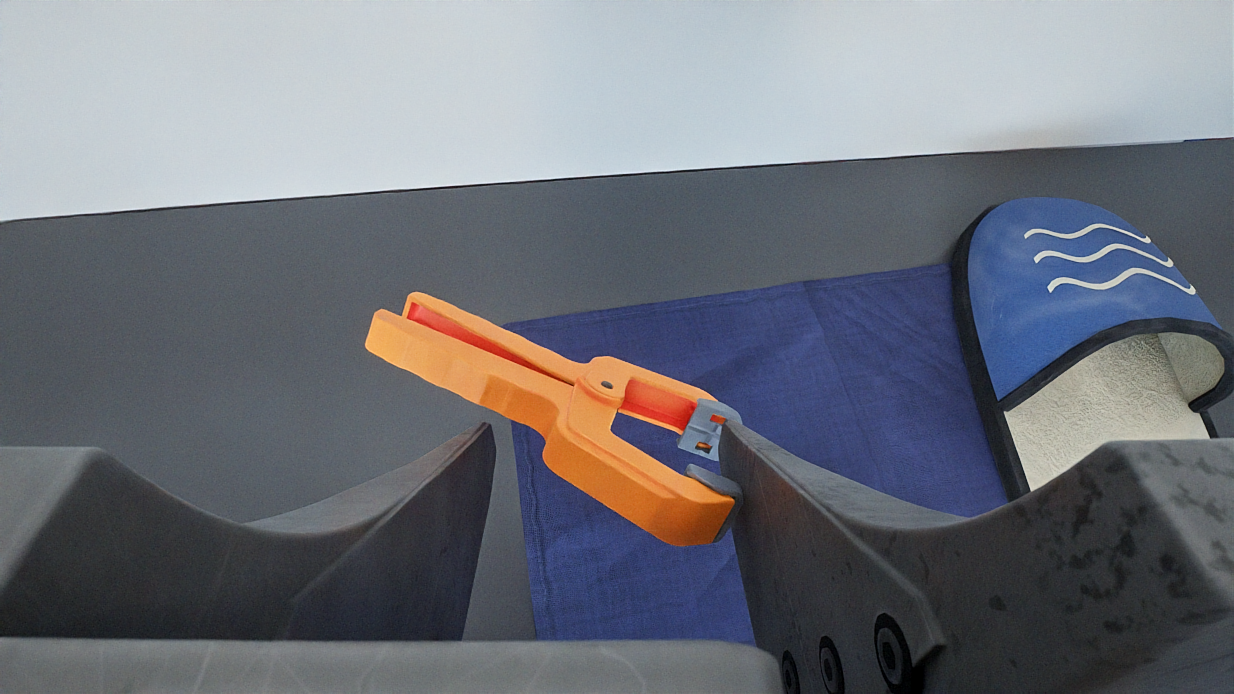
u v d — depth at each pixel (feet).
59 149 1.056
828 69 1.152
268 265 1.163
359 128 1.116
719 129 1.246
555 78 1.085
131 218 1.194
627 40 1.040
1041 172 1.401
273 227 1.204
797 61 1.127
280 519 0.263
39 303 1.098
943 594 0.194
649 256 1.225
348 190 1.244
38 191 1.126
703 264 1.224
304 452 1.004
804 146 1.323
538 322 1.137
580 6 0.975
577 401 0.455
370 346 0.465
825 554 0.282
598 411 0.454
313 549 0.218
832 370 1.123
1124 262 1.023
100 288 1.119
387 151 1.172
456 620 0.397
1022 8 1.091
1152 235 1.334
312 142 1.127
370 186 1.243
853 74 1.171
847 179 1.352
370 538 0.259
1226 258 1.317
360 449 1.012
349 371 1.074
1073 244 1.055
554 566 0.943
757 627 0.405
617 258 1.218
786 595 0.341
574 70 1.077
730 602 0.933
